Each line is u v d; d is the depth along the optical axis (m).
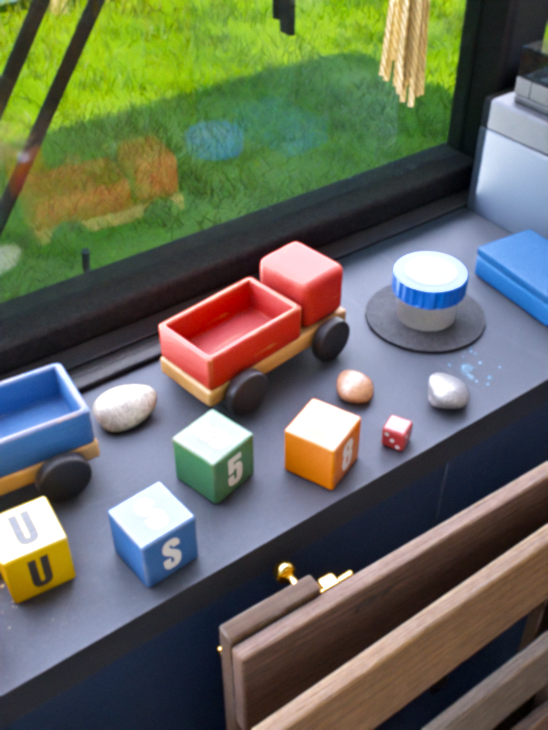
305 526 0.584
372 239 0.853
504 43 0.833
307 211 0.836
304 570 0.618
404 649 0.496
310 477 0.602
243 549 0.560
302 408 0.664
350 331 0.738
